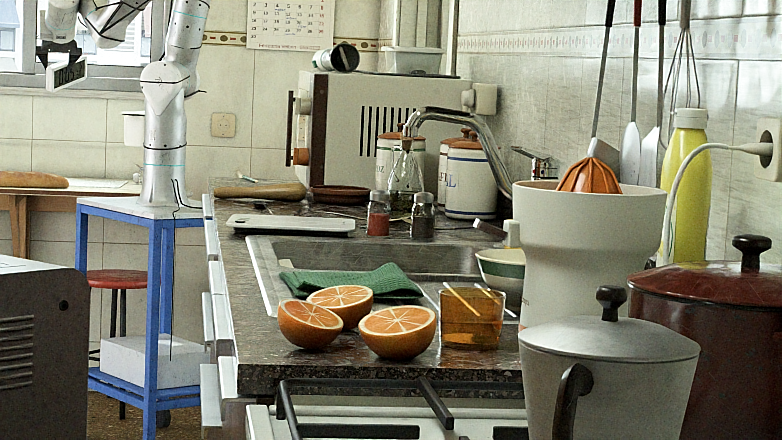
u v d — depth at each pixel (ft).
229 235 8.517
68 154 17.539
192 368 15.003
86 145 17.553
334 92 10.915
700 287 4.186
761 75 5.896
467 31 12.153
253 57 17.682
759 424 4.118
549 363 2.731
